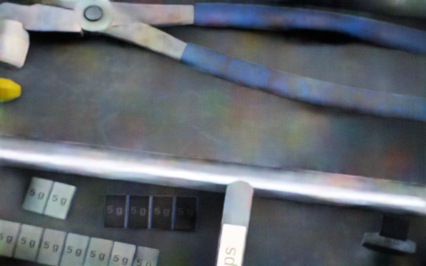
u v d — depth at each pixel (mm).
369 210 420
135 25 429
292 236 418
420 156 426
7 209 421
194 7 428
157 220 415
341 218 419
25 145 380
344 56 438
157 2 444
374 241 409
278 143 428
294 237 417
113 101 433
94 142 428
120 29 429
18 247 412
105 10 427
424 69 436
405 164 425
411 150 427
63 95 433
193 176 379
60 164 385
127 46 439
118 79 435
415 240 417
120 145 428
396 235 409
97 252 412
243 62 423
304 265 414
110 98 433
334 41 439
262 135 429
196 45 426
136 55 438
